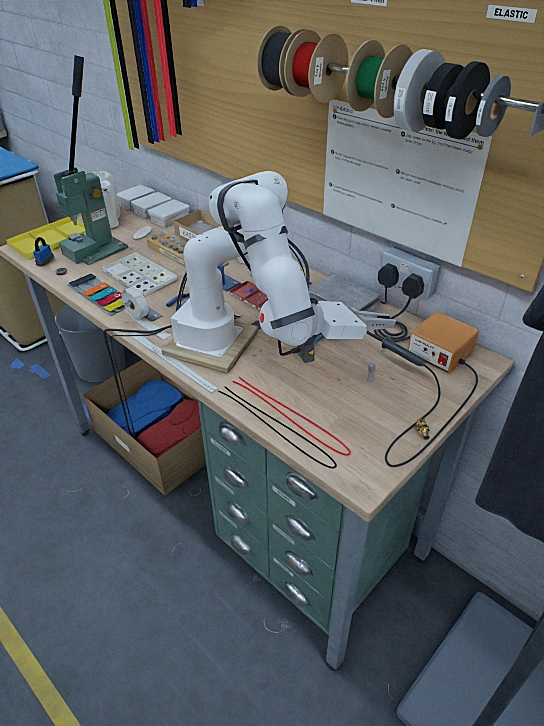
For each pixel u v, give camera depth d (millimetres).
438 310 1438
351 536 1188
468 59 1073
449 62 1100
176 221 1853
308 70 1151
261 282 1021
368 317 1182
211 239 1223
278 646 1708
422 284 1365
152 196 2007
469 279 1330
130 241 1842
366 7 1165
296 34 1163
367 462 1114
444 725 1538
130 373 2416
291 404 1244
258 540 1700
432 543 1867
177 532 2019
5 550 1973
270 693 1608
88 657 1692
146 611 1798
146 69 1683
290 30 1321
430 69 1022
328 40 1124
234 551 1958
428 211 1294
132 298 1439
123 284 1639
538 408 917
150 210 1918
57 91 2248
